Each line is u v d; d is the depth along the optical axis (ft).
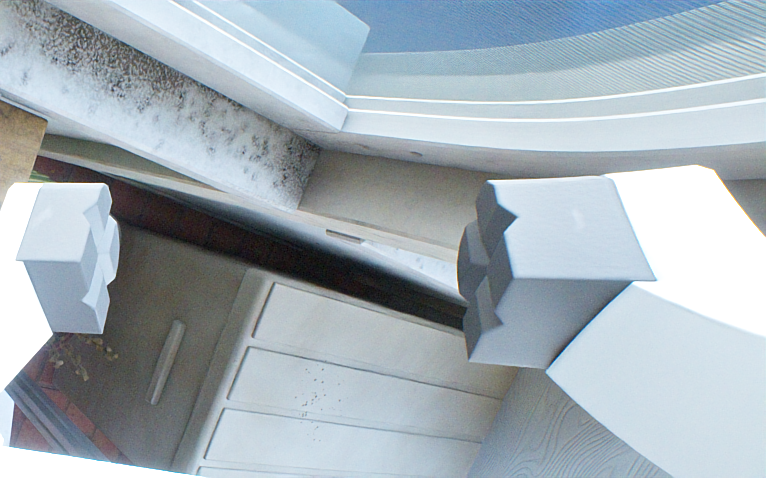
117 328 4.263
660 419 0.220
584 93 1.139
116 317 4.295
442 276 2.071
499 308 0.231
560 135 1.069
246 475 3.559
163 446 3.668
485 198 0.250
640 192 0.225
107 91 1.386
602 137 1.028
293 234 4.065
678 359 0.206
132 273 4.226
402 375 3.896
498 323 0.240
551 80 1.115
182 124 1.488
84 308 0.302
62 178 4.419
